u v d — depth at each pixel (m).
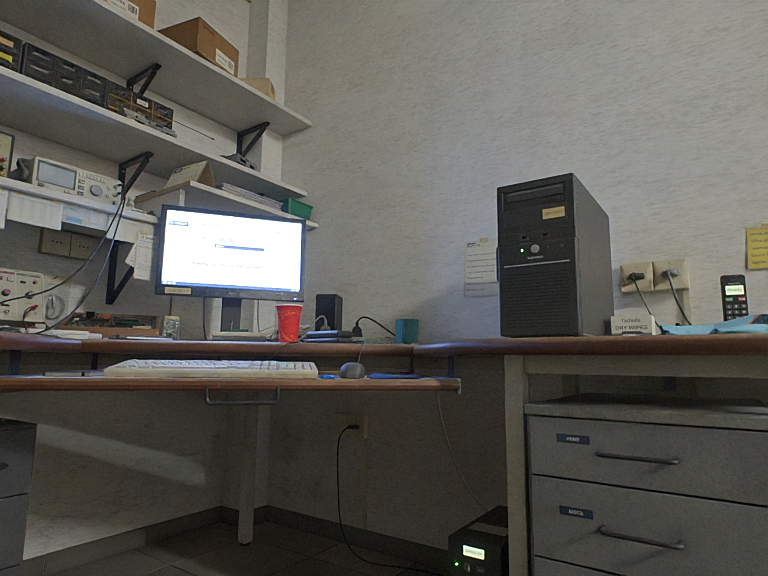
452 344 1.046
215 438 2.150
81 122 1.559
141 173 1.959
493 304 1.679
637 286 1.317
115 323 1.577
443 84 1.909
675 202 1.402
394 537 1.781
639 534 0.837
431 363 1.663
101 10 1.550
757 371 0.814
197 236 1.611
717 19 1.399
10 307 1.382
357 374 1.168
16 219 1.292
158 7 2.074
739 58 1.356
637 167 1.471
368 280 2.000
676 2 1.466
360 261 2.036
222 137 2.298
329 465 1.997
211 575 1.609
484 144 1.774
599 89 1.564
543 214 1.110
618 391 1.426
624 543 0.848
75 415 1.699
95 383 0.948
